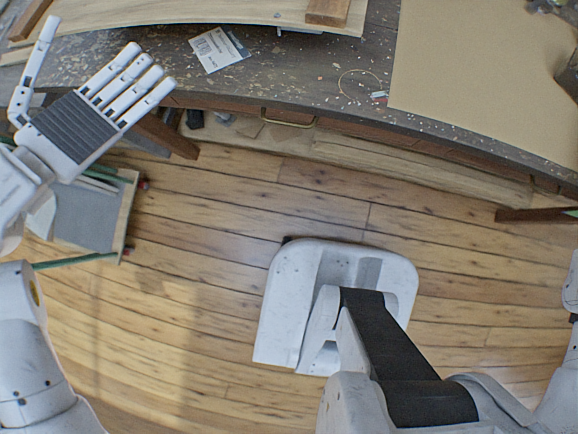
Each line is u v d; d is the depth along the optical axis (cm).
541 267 121.7
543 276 121.4
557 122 36.0
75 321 121.7
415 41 36.6
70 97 19.4
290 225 123.4
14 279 14.8
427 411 21.7
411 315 121.3
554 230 122.5
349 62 36.4
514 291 121.3
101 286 122.5
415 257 122.5
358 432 17.2
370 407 20.7
